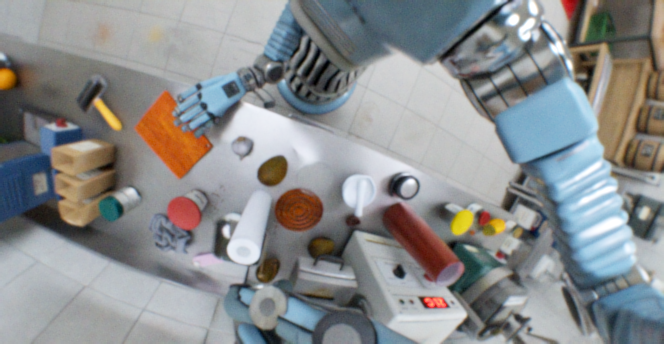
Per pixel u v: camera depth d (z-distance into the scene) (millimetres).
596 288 121
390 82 1275
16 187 287
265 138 528
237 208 583
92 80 363
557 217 149
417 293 425
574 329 931
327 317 64
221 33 1034
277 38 418
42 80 344
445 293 456
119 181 498
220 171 539
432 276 415
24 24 591
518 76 126
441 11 107
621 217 100
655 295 62
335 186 601
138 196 512
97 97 391
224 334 473
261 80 461
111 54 932
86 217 391
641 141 746
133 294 440
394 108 1340
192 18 969
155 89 438
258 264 559
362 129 1361
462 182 1636
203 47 1045
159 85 436
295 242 649
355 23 210
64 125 367
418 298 405
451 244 767
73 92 384
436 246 446
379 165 598
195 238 598
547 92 117
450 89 1340
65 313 283
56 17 726
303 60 593
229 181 552
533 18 92
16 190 288
